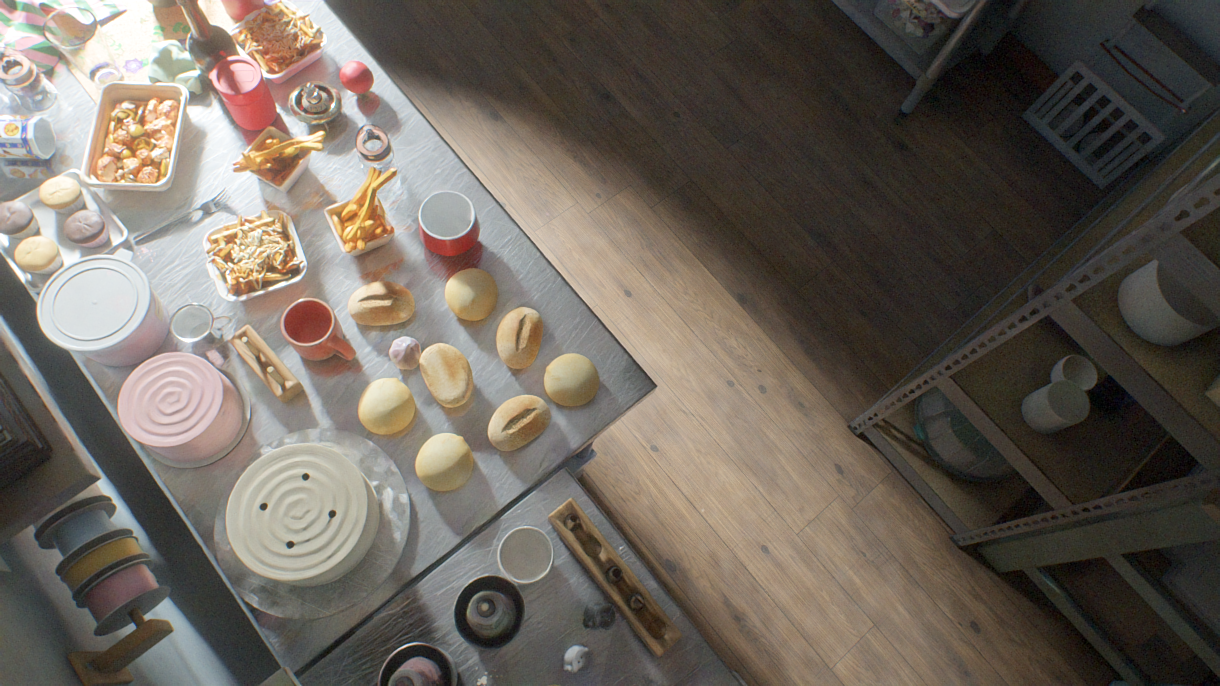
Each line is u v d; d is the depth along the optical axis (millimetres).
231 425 1334
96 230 1420
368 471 1355
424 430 1401
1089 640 2212
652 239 2627
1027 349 1976
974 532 2253
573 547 1320
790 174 2770
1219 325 1400
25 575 942
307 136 1496
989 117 2946
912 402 2393
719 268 2615
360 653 1268
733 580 2275
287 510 1225
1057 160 2910
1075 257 2084
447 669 1222
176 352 1404
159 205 1496
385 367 1433
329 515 1238
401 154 1587
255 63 1481
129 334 1293
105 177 1473
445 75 2766
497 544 1348
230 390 1326
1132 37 2654
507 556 1325
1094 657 2304
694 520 2322
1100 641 2173
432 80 2753
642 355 2483
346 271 1489
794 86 2904
